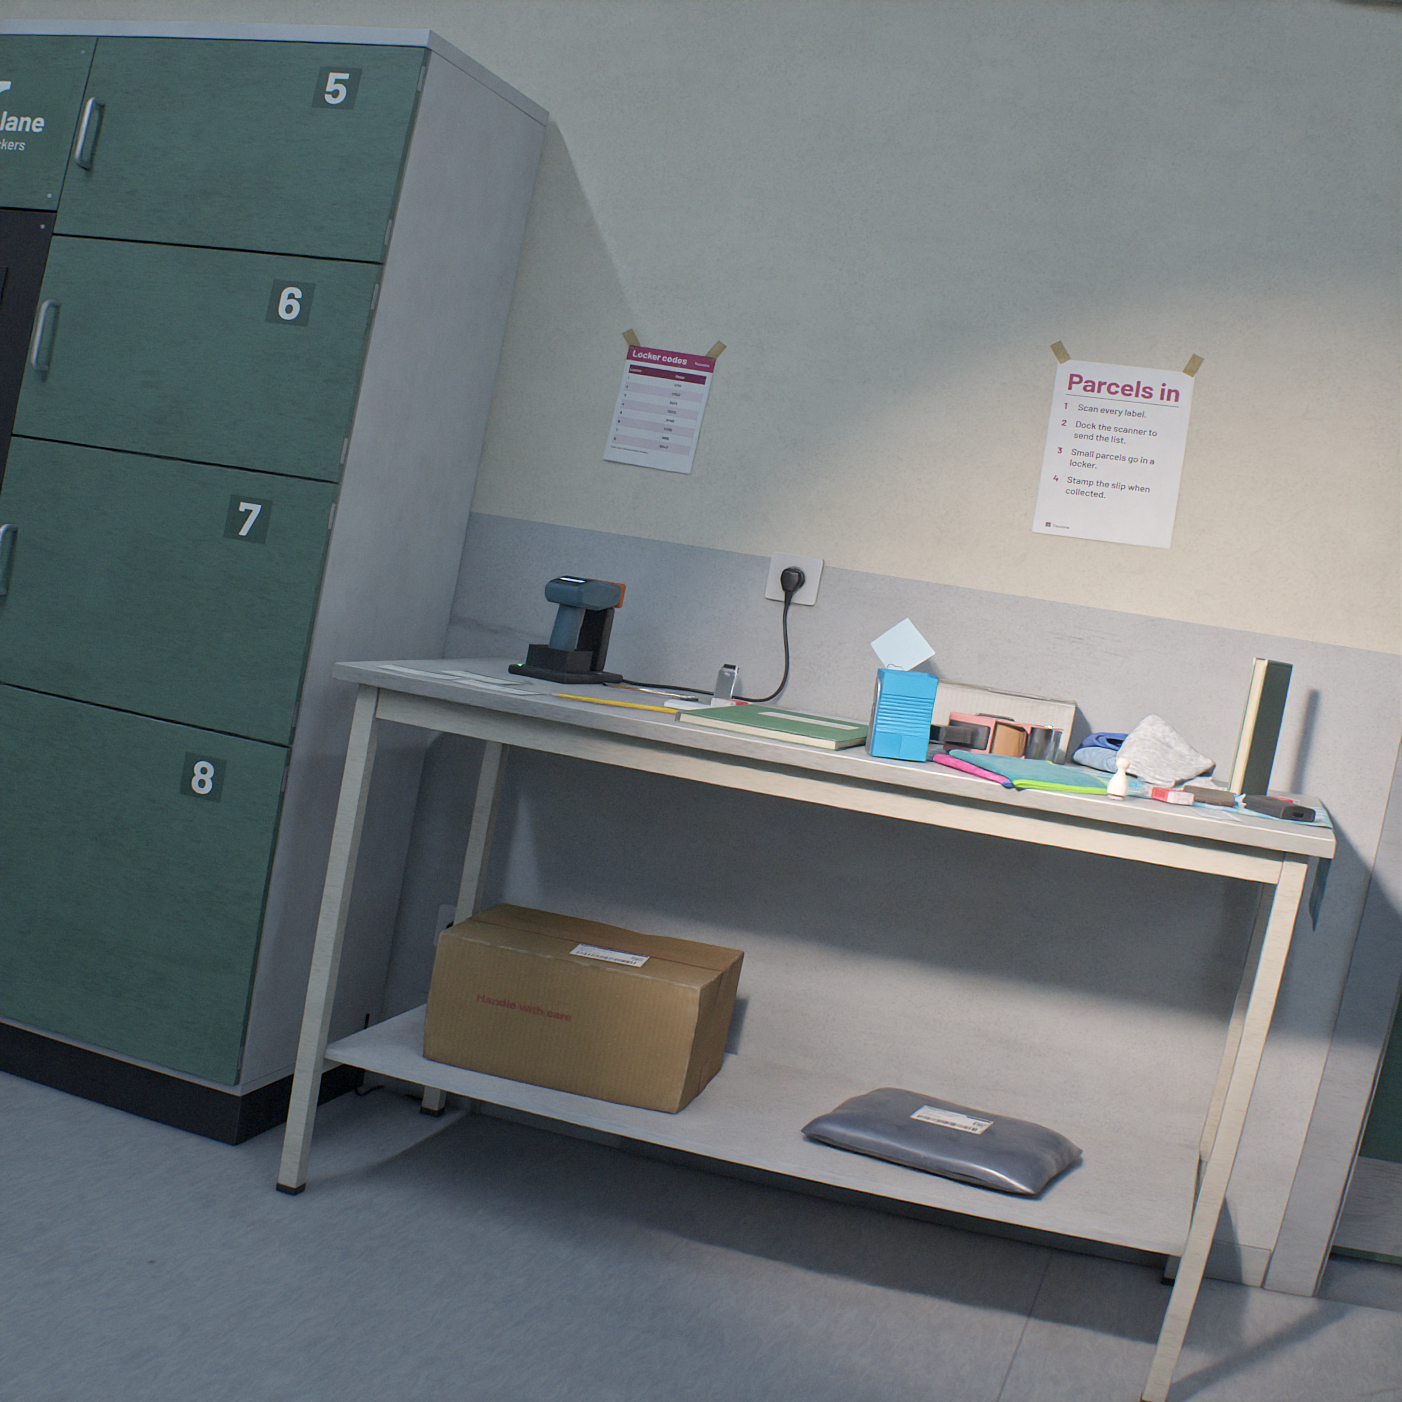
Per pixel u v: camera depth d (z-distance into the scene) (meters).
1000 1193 2.339
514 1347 2.152
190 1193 2.477
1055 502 2.832
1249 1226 2.692
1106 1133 2.680
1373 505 2.692
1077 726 2.811
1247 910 2.722
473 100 2.806
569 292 3.083
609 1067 2.517
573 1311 2.292
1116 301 2.818
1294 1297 2.639
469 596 3.112
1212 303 2.775
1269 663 2.482
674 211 3.035
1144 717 2.781
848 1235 2.724
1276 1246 2.663
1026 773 2.261
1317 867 2.468
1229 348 2.765
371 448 2.720
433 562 2.996
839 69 2.962
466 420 3.014
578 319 3.076
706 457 3.002
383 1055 2.570
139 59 2.773
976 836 2.849
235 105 2.717
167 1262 2.225
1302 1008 2.689
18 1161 2.465
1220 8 2.783
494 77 2.858
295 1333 2.087
